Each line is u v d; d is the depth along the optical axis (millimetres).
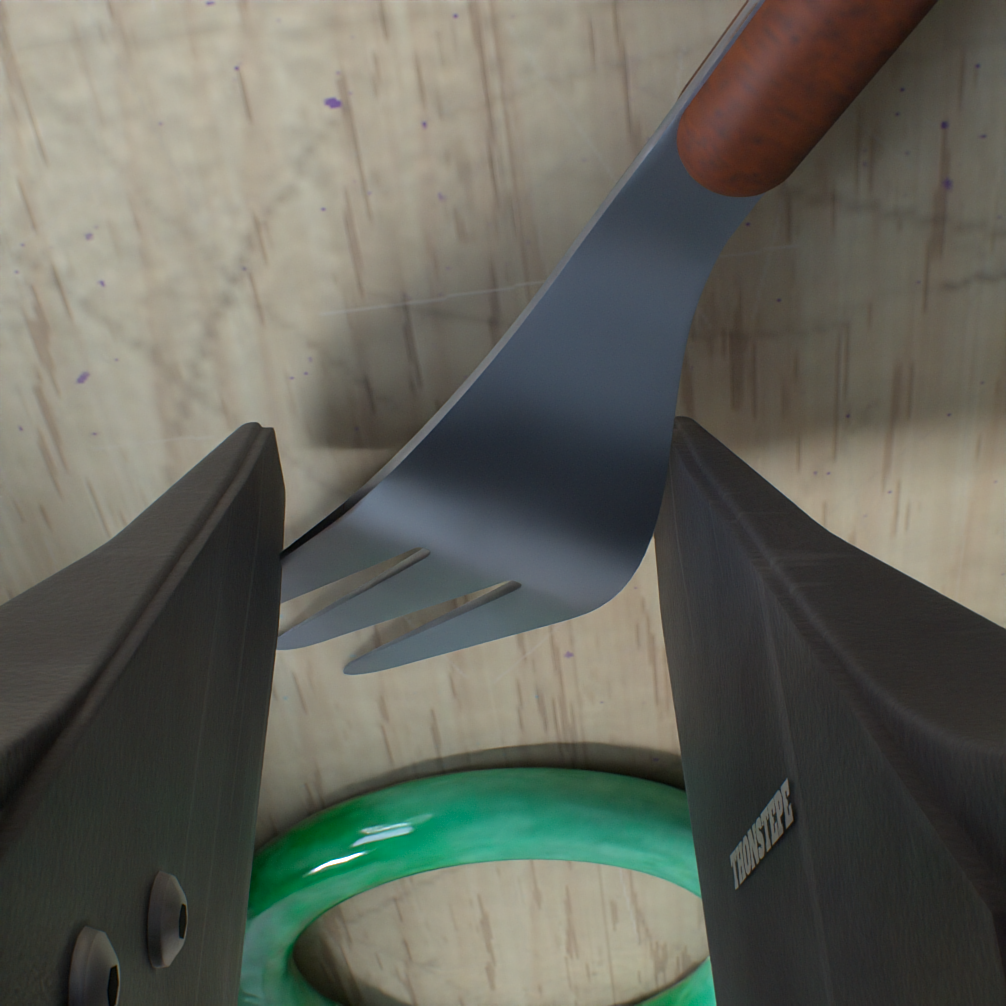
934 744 72
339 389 154
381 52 130
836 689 86
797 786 96
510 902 218
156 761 98
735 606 113
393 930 222
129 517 164
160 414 155
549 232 143
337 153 136
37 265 142
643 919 224
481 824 189
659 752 197
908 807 73
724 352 154
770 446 163
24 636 92
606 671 185
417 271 145
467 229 143
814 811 92
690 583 131
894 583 100
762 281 148
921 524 172
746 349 154
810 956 95
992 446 164
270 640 143
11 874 69
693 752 135
